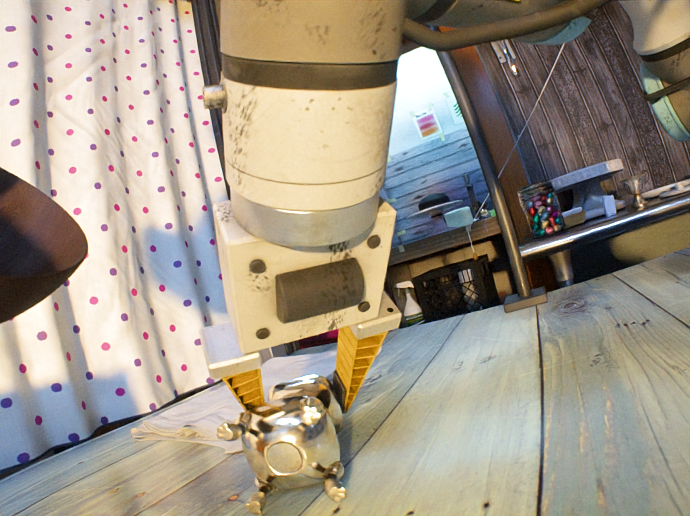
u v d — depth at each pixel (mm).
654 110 266
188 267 601
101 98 517
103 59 530
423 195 2581
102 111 516
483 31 113
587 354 250
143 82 608
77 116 480
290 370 487
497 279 2403
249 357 189
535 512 116
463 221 2163
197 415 376
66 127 468
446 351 408
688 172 1145
